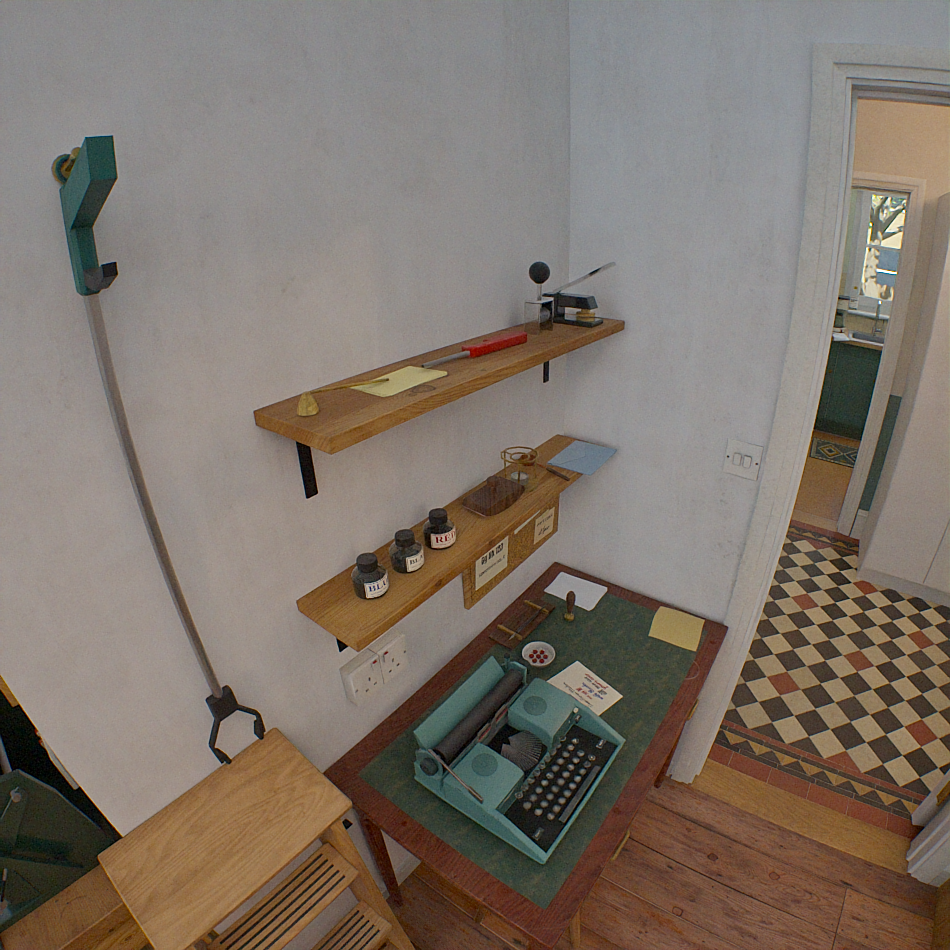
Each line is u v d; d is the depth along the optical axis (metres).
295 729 0.877
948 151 1.870
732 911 1.189
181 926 0.524
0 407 0.421
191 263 0.553
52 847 0.600
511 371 0.846
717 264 1.032
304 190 0.644
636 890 1.291
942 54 0.601
